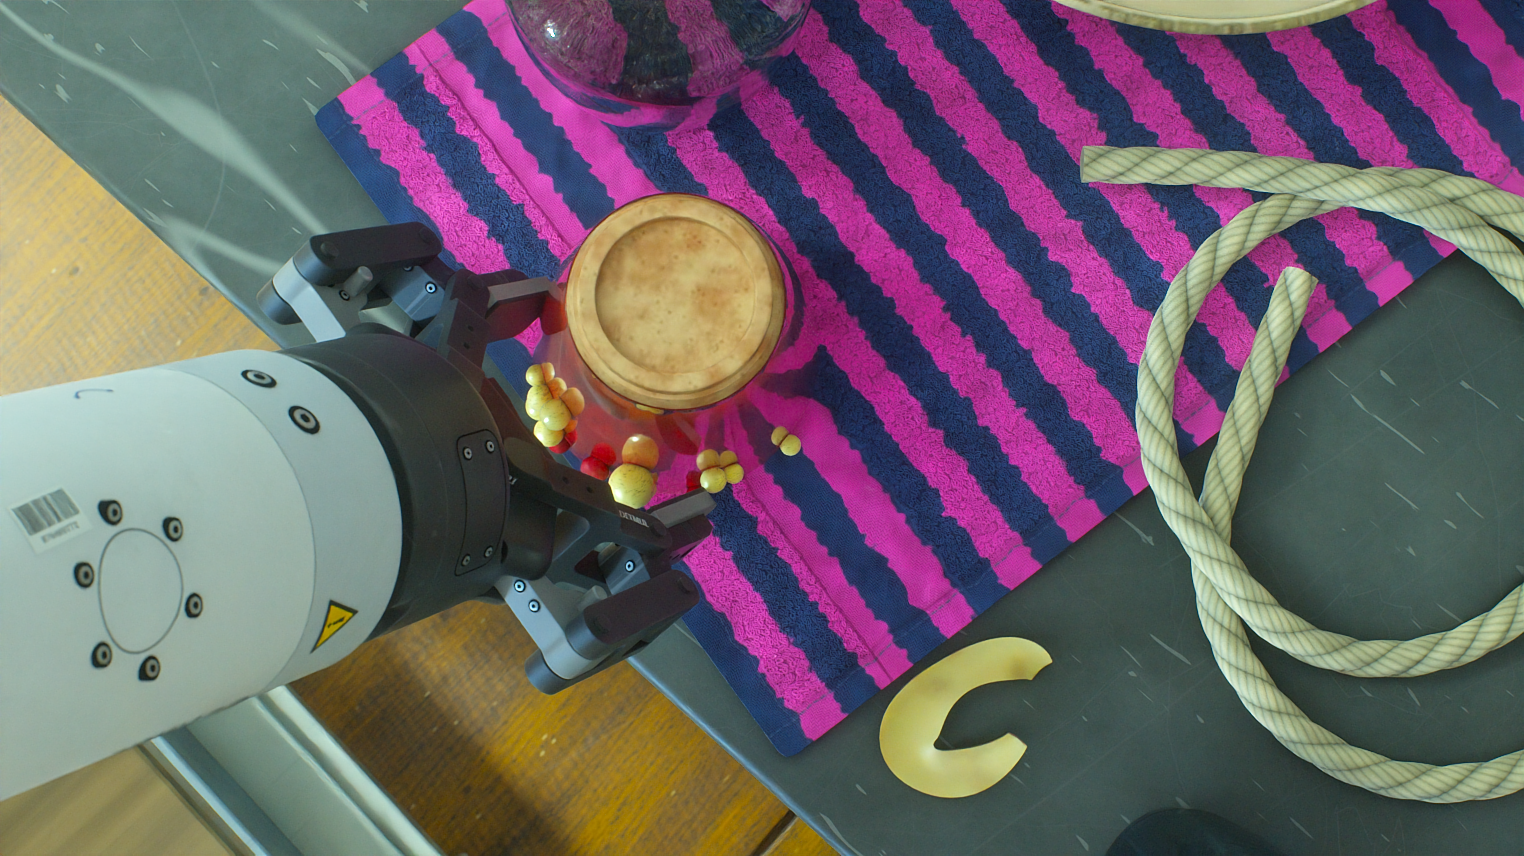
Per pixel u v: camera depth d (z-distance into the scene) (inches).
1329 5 27.71
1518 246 30.28
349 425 21.48
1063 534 29.43
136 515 18.68
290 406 21.05
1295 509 29.74
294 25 30.13
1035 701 29.32
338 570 20.91
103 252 65.90
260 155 29.90
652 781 64.50
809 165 29.92
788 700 29.05
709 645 29.11
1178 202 30.02
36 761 18.06
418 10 30.21
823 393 29.55
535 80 29.96
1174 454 29.09
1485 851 29.26
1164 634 29.48
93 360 65.50
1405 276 30.01
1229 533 29.29
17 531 17.58
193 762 55.29
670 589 25.90
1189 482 29.74
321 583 20.71
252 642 20.03
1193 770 29.27
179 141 29.89
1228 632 29.06
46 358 65.46
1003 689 29.32
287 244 29.76
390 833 58.78
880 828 29.05
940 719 29.03
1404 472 29.85
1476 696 29.51
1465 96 30.35
